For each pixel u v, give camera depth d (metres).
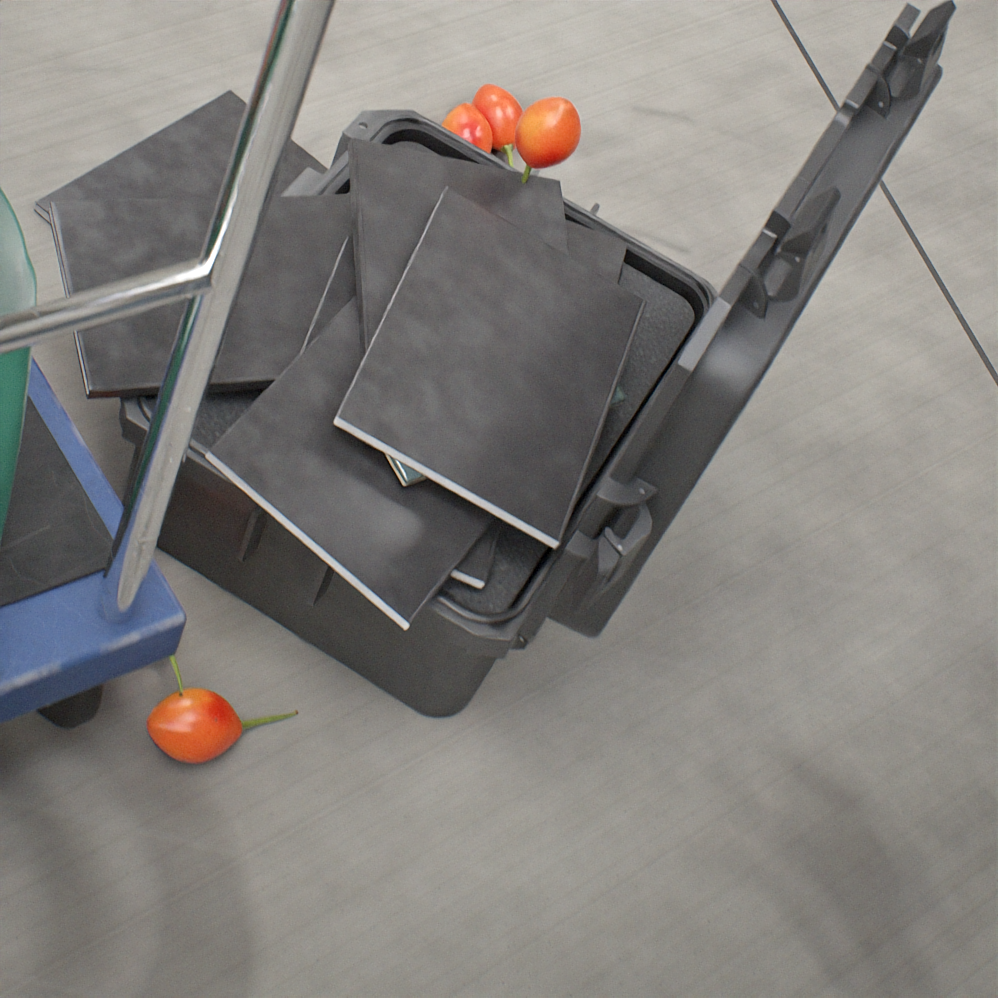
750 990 1.441
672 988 1.427
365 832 1.445
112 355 1.480
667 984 1.428
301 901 1.398
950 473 1.829
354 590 1.475
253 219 1.069
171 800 1.423
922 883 1.537
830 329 1.913
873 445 1.828
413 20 2.056
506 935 1.421
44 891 1.356
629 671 1.596
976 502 1.814
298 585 1.502
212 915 1.375
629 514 1.293
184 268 1.095
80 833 1.390
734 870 1.502
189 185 1.808
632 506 1.280
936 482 1.817
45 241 1.734
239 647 1.519
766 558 1.708
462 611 1.425
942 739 1.631
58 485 1.368
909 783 1.594
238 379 1.496
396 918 1.408
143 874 1.382
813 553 1.725
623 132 2.025
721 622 1.651
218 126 1.867
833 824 1.551
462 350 1.498
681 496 1.288
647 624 1.631
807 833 1.540
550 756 1.526
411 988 1.377
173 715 1.417
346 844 1.435
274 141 1.030
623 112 2.045
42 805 1.396
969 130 2.174
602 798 1.514
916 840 1.561
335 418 1.432
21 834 1.378
